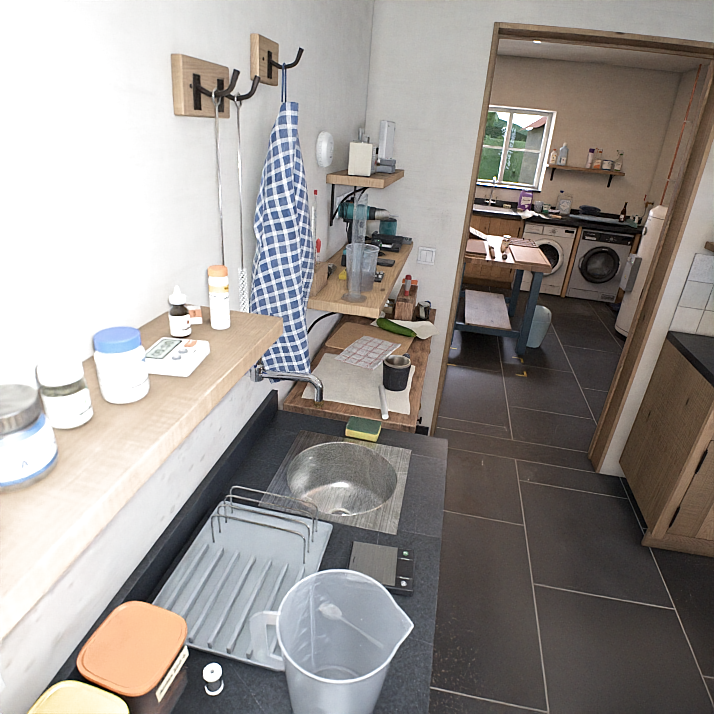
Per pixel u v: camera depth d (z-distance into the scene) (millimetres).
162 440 502
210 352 692
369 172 1671
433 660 1655
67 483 426
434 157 2198
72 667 672
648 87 5238
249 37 955
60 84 526
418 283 2463
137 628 686
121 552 795
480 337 4449
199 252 908
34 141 507
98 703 586
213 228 947
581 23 1866
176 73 723
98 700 589
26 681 604
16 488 408
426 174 2237
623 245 5473
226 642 800
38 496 408
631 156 5568
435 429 2951
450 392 3451
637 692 1577
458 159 2181
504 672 1628
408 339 2087
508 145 6029
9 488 404
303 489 1343
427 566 986
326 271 1565
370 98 2147
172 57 714
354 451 1362
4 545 357
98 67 577
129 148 664
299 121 1330
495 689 1572
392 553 985
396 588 911
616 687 1592
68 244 583
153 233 755
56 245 564
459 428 3033
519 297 5698
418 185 2264
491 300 4783
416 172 2242
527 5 1879
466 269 5946
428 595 922
